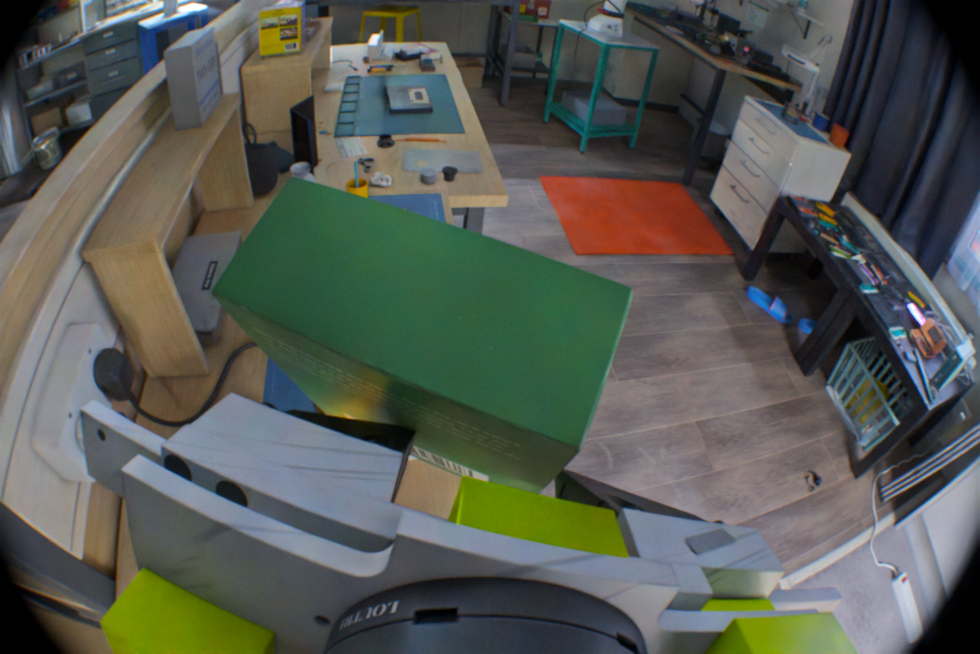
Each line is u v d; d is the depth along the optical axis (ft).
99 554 1.136
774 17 7.229
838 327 4.905
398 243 0.424
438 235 0.427
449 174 3.033
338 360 0.397
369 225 0.433
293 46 3.118
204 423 0.286
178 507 0.210
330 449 0.317
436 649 0.164
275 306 0.396
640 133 9.976
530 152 8.631
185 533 0.214
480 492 0.260
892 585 3.397
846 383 5.469
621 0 7.179
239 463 0.259
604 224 7.253
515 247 0.422
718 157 9.063
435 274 0.410
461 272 0.411
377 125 3.585
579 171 8.345
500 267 0.413
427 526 0.217
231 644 0.204
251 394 1.768
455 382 0.369
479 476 0.639
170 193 1.460
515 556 0.212
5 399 0.786
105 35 6.631
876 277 4.842
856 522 4.056
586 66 11.721
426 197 2.768
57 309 1.099
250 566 0.216
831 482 4.450
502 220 7.061
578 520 0.256
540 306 0.397
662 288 6.420
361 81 4.271
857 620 3.188
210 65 1.814
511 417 0.357
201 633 0.201
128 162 1.584
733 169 7.097
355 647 0.179
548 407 0.360
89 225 1.301
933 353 3.926
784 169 5.907
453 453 0.550
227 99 2.050
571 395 0.364
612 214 7.473
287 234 0.430
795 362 5.725
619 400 5.095
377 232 0.429
